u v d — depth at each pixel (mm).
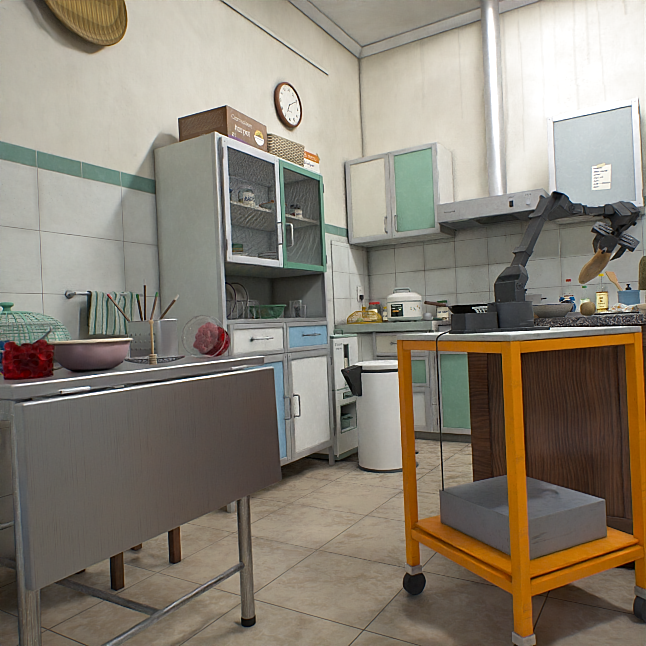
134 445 1139
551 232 3901
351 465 3249
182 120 2741
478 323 1492
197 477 1282
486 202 3683
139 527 1135
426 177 4023
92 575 1921
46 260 2224
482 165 4152
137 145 2641
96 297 2316
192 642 1483
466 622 1521
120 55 2577
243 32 3362
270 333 2784
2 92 2103
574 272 3829
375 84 4594
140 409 1159
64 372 1228
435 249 4342
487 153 3939
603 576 1751
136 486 1136
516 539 1288
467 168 4211
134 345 1709
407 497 1683
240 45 3333
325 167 4131
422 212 4044
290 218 3065
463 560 1463
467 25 4190
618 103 3376
